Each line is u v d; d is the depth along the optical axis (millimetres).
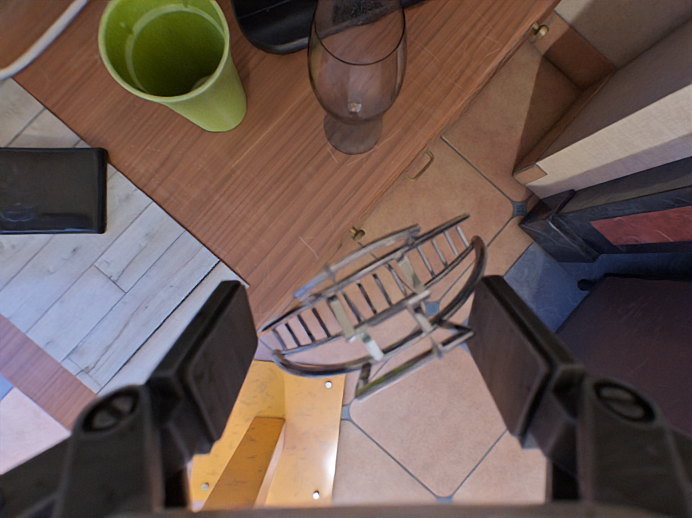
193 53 265
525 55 948
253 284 291
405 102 300
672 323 609
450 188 931
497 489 920
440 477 914
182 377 63
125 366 283
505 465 922
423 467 912
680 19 683
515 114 944
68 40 289
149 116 290
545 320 929
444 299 924
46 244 282
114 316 283
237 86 255
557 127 883
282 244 293
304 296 78
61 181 272
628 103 602
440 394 918
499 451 922
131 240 285
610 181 692
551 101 949
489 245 933
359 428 909
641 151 598
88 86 289
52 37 285
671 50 625
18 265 281
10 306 280
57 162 272
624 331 678
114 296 284
